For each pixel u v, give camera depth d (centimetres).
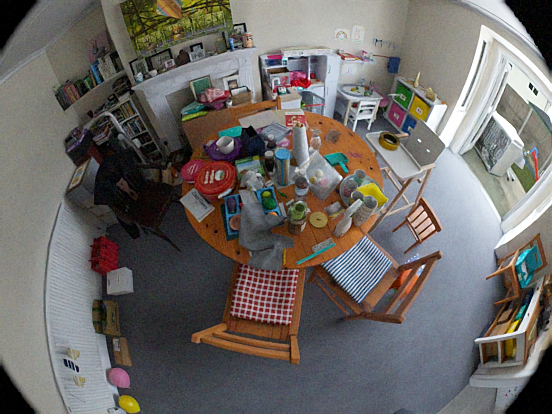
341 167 107.5
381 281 102.3
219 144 108.2
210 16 108.2
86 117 155.9
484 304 101.0
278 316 96.1
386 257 106.8
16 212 55.7
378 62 209.5
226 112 161.8
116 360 106.7
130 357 113.7
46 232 92.1
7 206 44.5
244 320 98.5
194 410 91.1
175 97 170.1
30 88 49.8
